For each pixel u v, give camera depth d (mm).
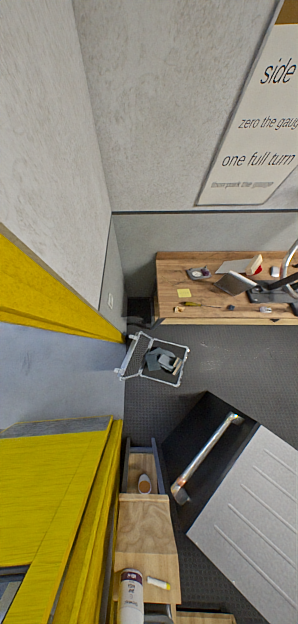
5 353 1578
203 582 923
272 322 1469
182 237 802
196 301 831
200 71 318
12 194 137
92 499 624
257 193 563
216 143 430
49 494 618
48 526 505
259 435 786
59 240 219
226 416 899
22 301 154
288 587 579
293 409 1307
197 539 637
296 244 702
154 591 501
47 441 990
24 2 150
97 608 492
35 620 329
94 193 396
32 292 168
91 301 375
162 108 368
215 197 579
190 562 957
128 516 653
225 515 665
